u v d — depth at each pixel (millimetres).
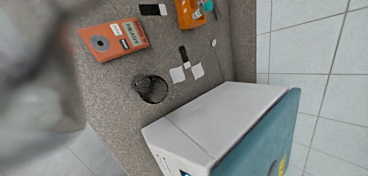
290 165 527
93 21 233
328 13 274
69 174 975
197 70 408
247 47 442
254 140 195
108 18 245
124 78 285
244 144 191
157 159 274
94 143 1034
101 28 222
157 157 266
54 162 905
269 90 333
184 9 295
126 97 297
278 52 384
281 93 305
